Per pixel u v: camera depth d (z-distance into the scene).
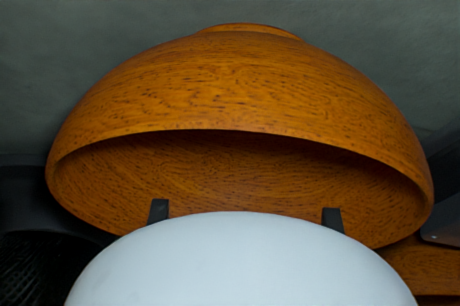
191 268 0.130
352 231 0.268
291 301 0.122
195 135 0.278
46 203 0.349
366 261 0.142
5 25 0.246
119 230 0.271
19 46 0.258
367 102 0.195
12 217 0.352
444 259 0.320
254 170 0.286
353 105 0.191
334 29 0.232
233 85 0.184
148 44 0.250
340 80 0.196
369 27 0.230
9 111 0.309
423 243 0.330
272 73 0.188
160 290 0.126
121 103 0.192
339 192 0.272
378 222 0.258
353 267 0.137
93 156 0.254
